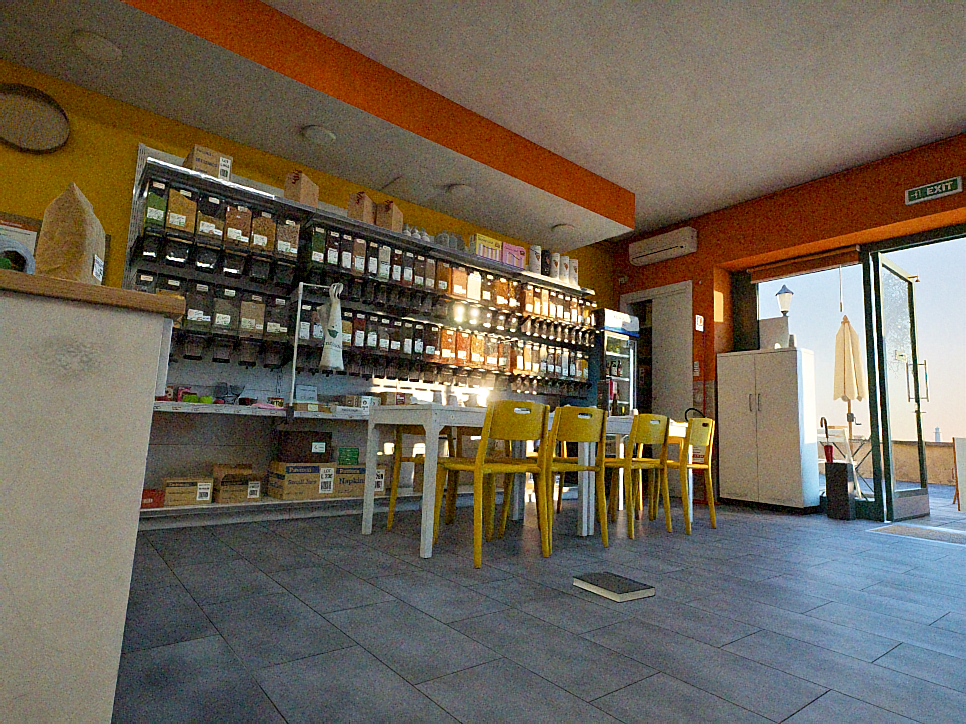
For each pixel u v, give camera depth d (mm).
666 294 6086
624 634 1716
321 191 4376
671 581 2375
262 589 2033
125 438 948
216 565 2349
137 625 1651
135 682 1299
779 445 4986
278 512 3479
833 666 1557
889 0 3003
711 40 3318
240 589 2025
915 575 2733
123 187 3528
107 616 916
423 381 4333
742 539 3478
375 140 3880
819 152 4536
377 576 2258
